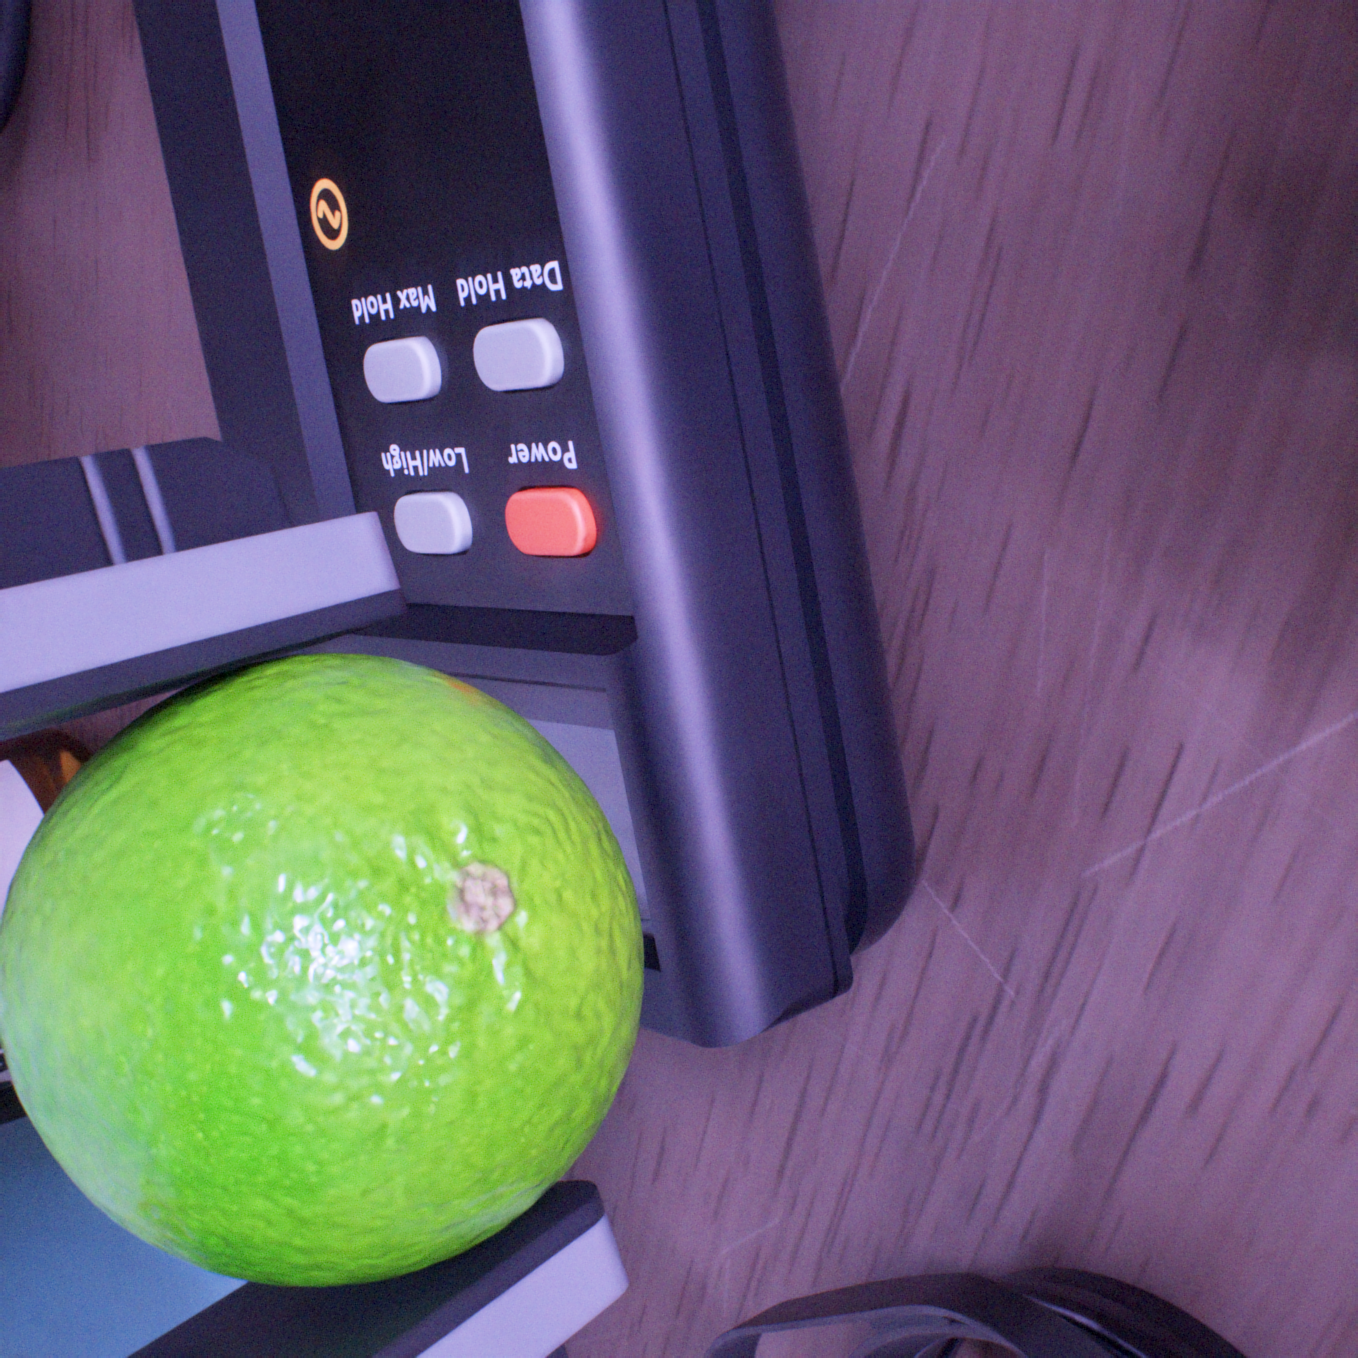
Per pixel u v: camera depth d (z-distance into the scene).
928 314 0.152
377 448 0.172
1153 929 0.151
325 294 0.172
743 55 0.147
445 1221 0.112
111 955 0.106
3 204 0.288
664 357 0.144
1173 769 0.145
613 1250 0.129
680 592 0.147
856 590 0.157
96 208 0.263
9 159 0.282
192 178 0.181
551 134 0.140
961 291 0.148
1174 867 0.148
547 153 0.140
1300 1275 0.148
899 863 0.162
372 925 0.105
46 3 0.259
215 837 0.106
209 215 0.180
